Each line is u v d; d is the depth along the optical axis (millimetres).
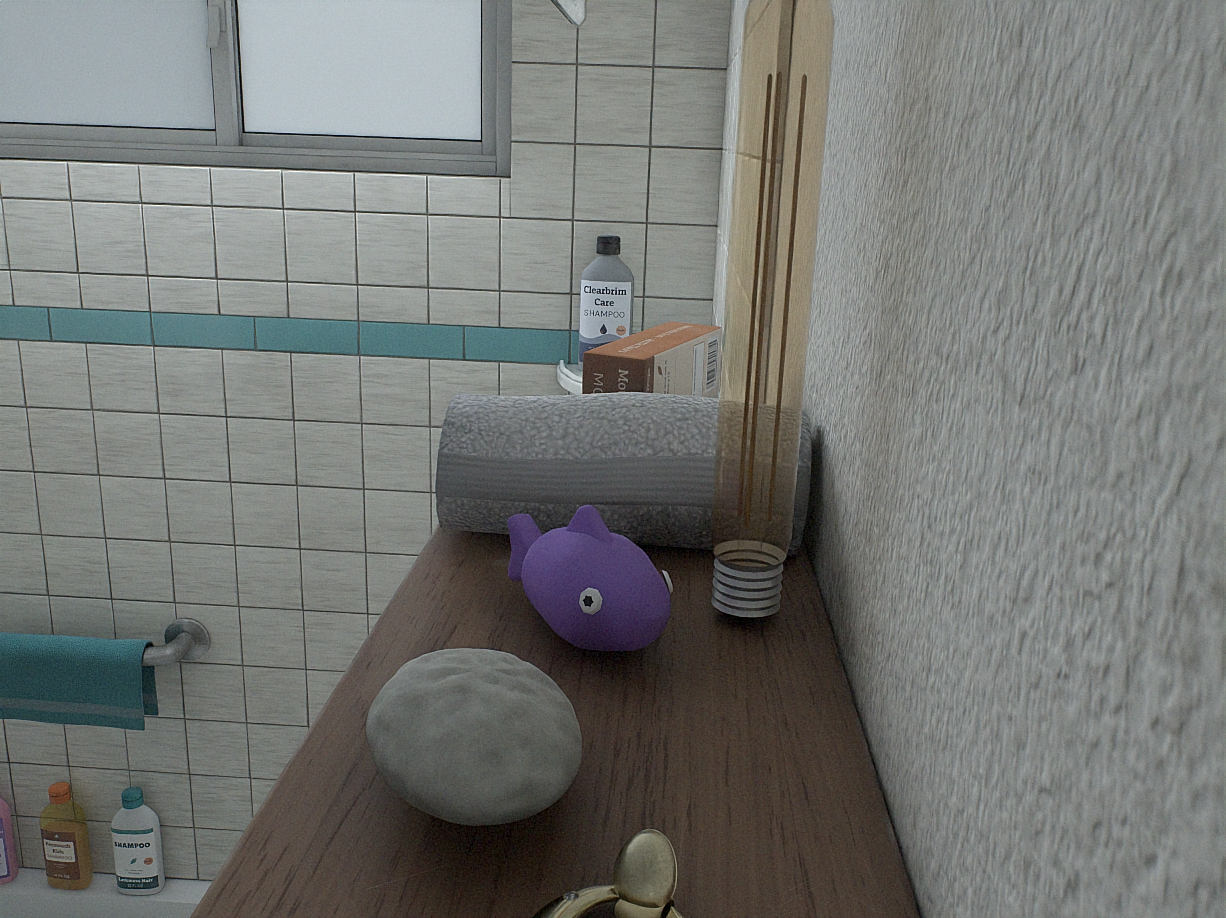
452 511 469
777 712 345
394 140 1684
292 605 1809
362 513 1756
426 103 1674
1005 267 221
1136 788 150
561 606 364
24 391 1736
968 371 244
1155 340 151
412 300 1655
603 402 477
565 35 1538
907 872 278
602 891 252
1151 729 146
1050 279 194
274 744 1884
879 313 353
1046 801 183
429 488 1738
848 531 391
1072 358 182
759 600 398
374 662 368
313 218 1630
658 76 1545
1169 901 139
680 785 304
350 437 1721
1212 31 139
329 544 1774
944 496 260
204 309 1679
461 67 1656
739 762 316
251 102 1689
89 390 1728
